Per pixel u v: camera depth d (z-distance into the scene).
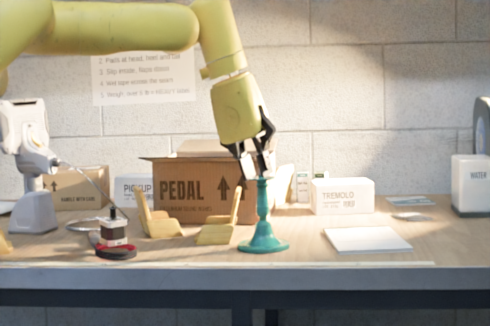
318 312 2.052
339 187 1.712
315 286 1.248
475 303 1.254
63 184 1.893
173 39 1.262
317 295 1.289
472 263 1.234
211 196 1.647
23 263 1.340
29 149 1.594
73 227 1.619
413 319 2.020
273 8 1.985
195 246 1.441
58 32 1.263
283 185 1.879
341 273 1.240
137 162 2.076
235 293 1.302
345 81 1.980
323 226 1.592
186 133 2.049
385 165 1.988
